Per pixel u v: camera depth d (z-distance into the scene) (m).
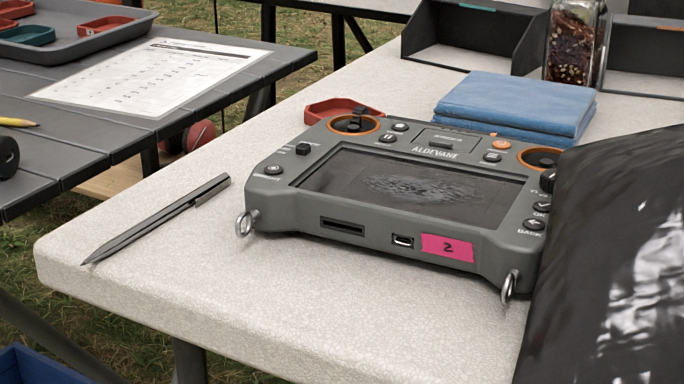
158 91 0.730
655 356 0.346
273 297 0.438
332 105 0.683
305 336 0.408
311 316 0.422
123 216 0.520
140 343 1.528
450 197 0.471
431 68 0.790
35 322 0.666
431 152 0.522
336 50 1.547
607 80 0.759
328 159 0.521
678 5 0.905
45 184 0.563
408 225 0.449
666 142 0.401
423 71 0.782
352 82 0.753
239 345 0.429
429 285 0.448
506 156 0.516
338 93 0.726
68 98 0.715
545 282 0.394
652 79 0.763
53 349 0.696
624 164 0.401
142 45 0.861
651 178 0.384
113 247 0.475
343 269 0.463
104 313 1.615
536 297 0.394
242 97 0.744
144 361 1.480
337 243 0.489
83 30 0.875
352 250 0.482
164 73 0.776
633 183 0.388
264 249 0.483
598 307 0.363
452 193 0.477
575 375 0.350
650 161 0.393
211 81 0.754
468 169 0.507
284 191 0.474
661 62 0.767
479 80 0.696
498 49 0.824
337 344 0.402
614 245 0.375
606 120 0.668
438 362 0.388
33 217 1.975
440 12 0.850
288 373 0.419
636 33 0.763
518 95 0.663
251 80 0.760
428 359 0.390
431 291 0.443
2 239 1.878
